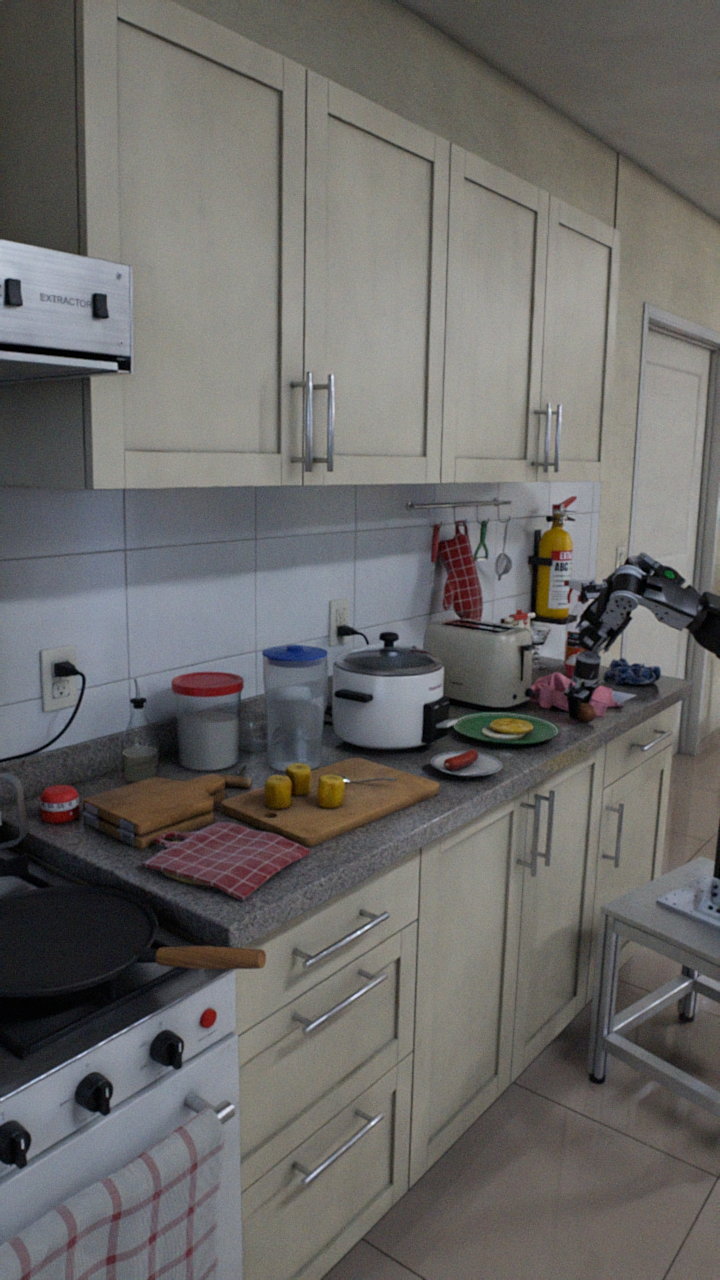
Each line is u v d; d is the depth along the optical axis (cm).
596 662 207.6
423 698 184.8
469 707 224.9
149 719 182.6
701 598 189.3
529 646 218.8
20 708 159.1
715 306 414.4
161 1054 104.4
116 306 109.1
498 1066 197.3
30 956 108.4
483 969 186.6
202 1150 103.7
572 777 209.3
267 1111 136.1
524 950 199.4
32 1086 93.0
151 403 134.4
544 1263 168.7
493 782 172.4
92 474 127.3
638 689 245.4
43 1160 94.5
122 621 174.2
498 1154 197.0
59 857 140.7
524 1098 215.1
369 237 168.3
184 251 135.3
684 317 385.0
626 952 254.2
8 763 157.0
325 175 155.7
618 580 188.2
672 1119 207.9
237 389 147.5
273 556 204.9
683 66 244.4
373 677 182.3
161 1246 100.6
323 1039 145.1
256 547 200.3
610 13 216.2
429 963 167.1
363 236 166.9
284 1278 145.3
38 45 122.4
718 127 288.7
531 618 302.1
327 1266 153.6
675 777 442.0
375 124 164.2
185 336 137.7
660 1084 220.1
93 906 121.1
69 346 104.9
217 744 174.8
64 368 111.6
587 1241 173.8
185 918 122.7
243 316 146.4
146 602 178.2
